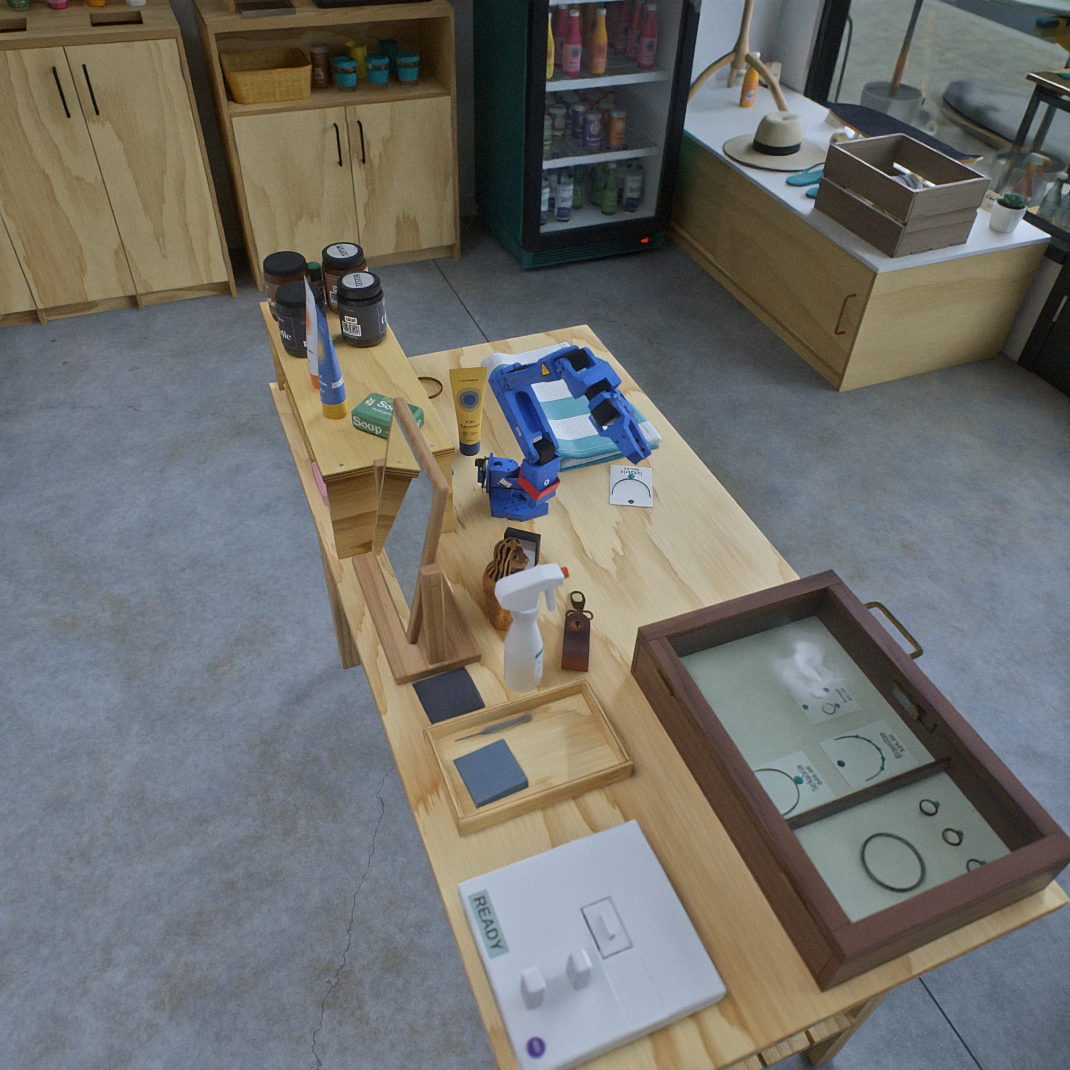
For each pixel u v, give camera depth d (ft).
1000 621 7.509
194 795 6.110
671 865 3.306
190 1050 4.987
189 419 9.144
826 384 9.993
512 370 4.201
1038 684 7.041
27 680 6.750
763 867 3.180
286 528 8.034
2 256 9.641
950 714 3.469
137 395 9.413
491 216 12.125
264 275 4.718
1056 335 9.873
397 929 5.504
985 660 7.199
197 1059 4.956
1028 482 8.858
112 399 9.348
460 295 11.156
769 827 3.099
